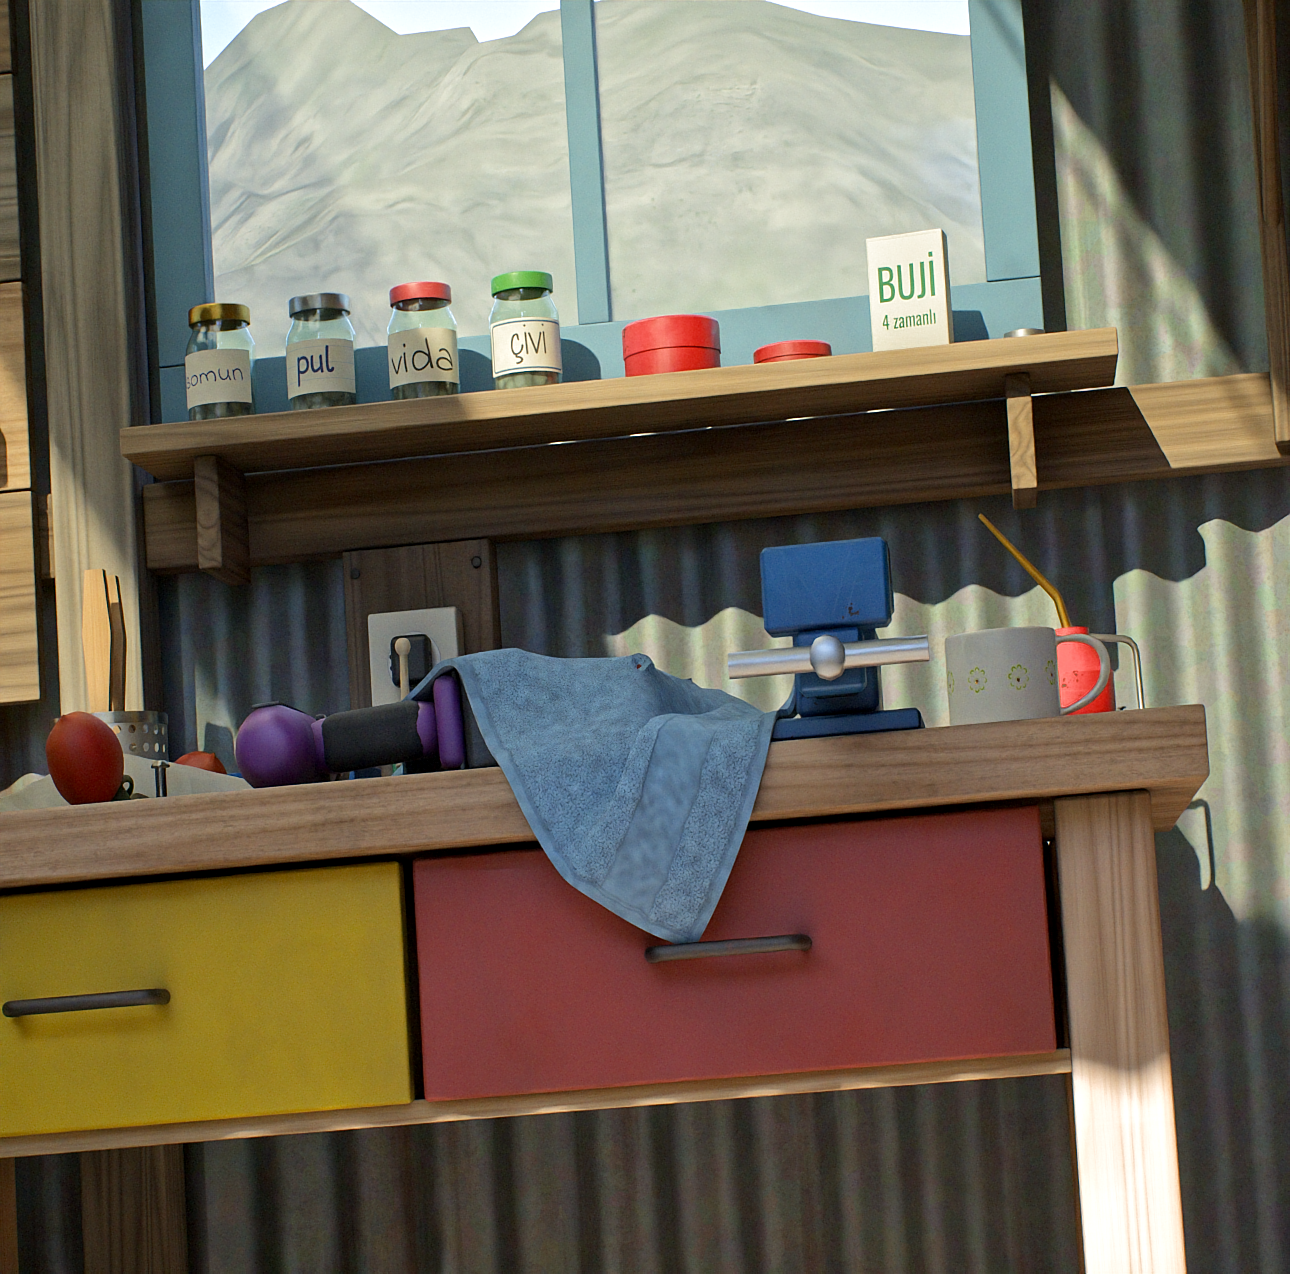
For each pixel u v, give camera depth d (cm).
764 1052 247.0
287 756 253.9
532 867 250.0
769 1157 318.4
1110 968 245.7
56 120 325.8
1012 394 304.3
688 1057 247.6
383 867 251.3
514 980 249.5
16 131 327.2
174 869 250.5
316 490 323.0
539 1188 320.7
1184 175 321.8
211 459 312.0
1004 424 316.2
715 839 243.7
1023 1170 315.9
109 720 305.8
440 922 250.4
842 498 317.3
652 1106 321.3
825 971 247.0
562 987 249.0
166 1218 316.0
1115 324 321.3
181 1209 321.6
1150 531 319.8
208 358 314.2
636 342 309.6
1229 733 316.9
